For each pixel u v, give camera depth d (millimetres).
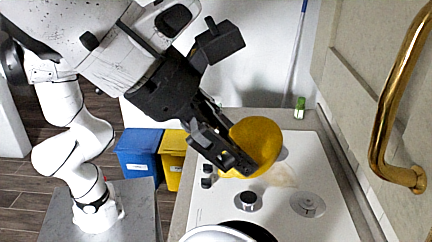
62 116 780
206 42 287
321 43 434
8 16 231
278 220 874
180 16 254
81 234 1009
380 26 275
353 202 933
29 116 3177
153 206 1119
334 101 375
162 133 2205
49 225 1040
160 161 2234
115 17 242
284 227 852
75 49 244
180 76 286
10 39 584
